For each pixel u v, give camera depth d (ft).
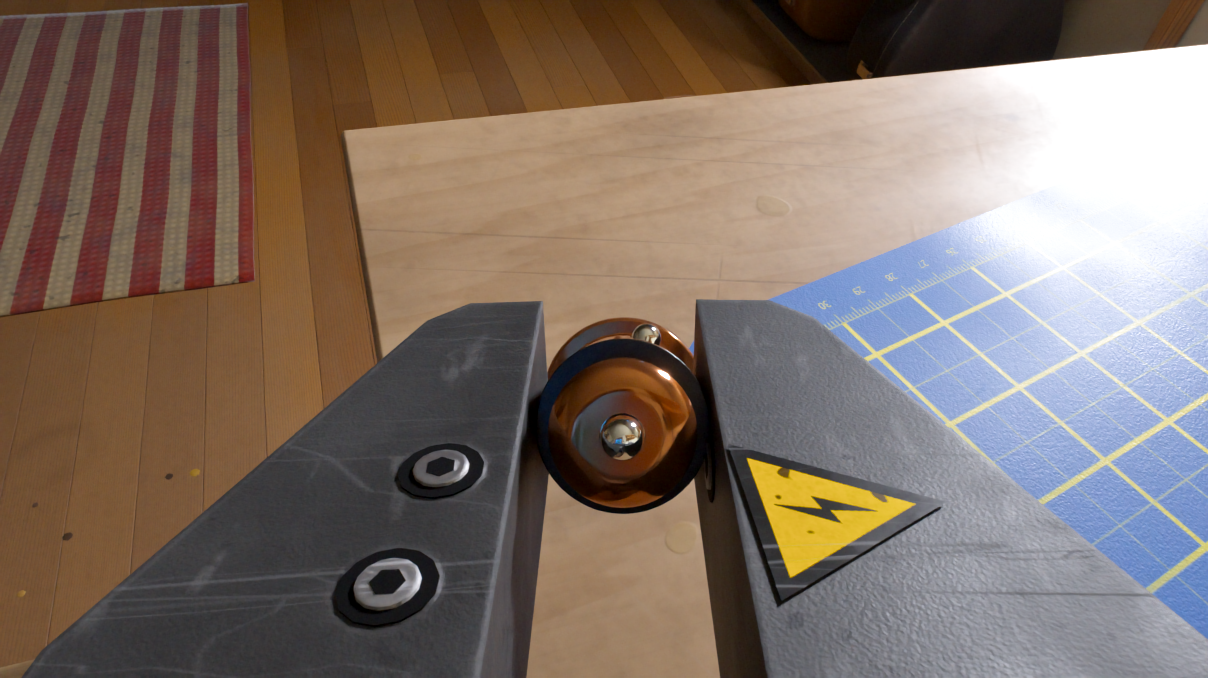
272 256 4.785
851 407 0.292
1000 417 0.657
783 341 0.334
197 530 0.243
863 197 0.866
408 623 0.210
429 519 0.244
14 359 4.119
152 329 4.326
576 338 0.415
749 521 0.241
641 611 0.529
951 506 0.247
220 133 5.554
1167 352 0.724
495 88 6.273
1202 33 5.133
